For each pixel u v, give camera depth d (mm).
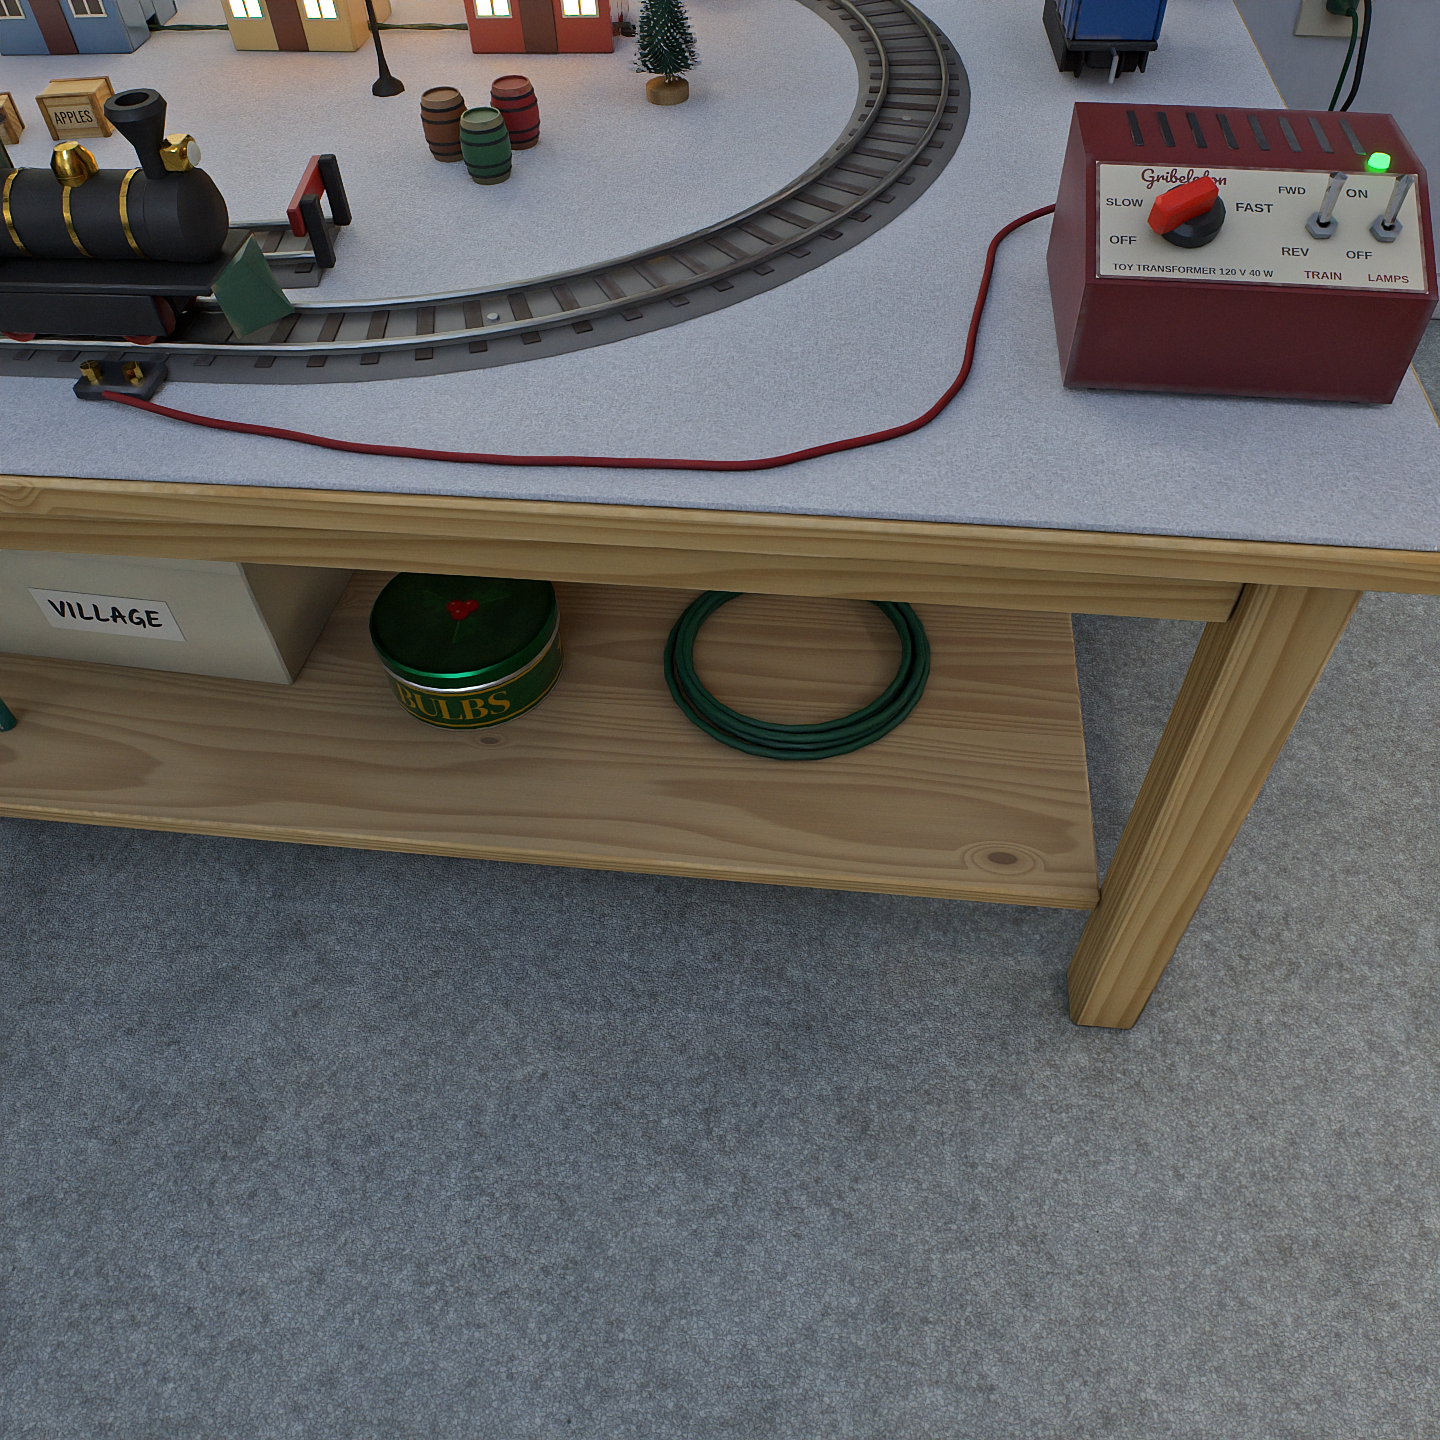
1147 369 488
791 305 554
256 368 525
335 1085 790
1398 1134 747
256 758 828
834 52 755
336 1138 766
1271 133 489
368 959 852
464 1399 664
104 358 533
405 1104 780
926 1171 742
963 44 759
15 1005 834
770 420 495
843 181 627
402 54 775
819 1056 795
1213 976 825
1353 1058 782
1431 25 1143
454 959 850
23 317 519
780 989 828
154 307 508
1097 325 475
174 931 871
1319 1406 649
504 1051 803
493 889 888
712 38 777
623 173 649
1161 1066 783
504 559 549
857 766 809
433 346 530
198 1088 791
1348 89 1198
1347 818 908
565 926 866
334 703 860
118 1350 684
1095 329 477
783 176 641
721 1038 805
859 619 901
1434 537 437
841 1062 792
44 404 520
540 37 758
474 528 478
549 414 502
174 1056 806
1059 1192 731
